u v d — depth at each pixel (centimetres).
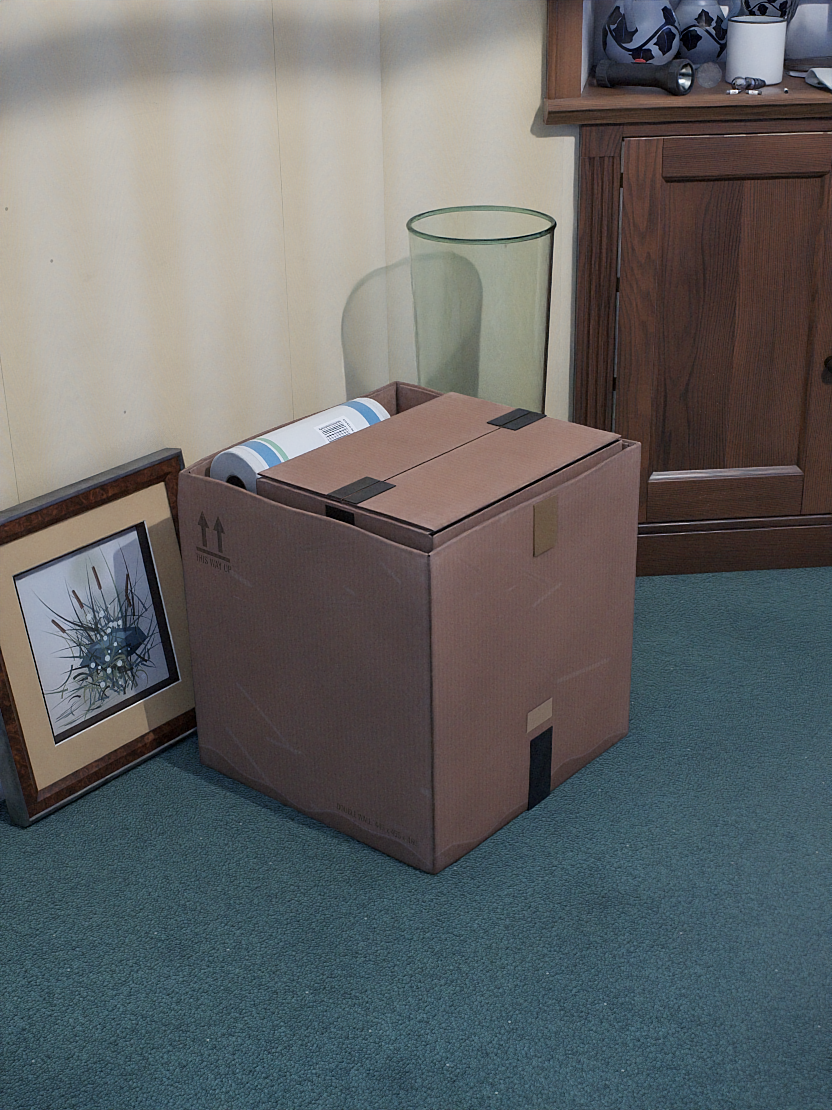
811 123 254.3
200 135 222.6
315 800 216.0
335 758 209.8
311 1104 169.7
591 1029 179.4
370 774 206.3
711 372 272.1
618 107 247.7
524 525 199.6
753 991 184.7
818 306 267.6
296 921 198.0
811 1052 175.3
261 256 238.1
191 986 187.3
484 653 200.0
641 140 253.1
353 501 195.8
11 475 212.8
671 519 281.9
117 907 201.2
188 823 217.8
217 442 241.2
